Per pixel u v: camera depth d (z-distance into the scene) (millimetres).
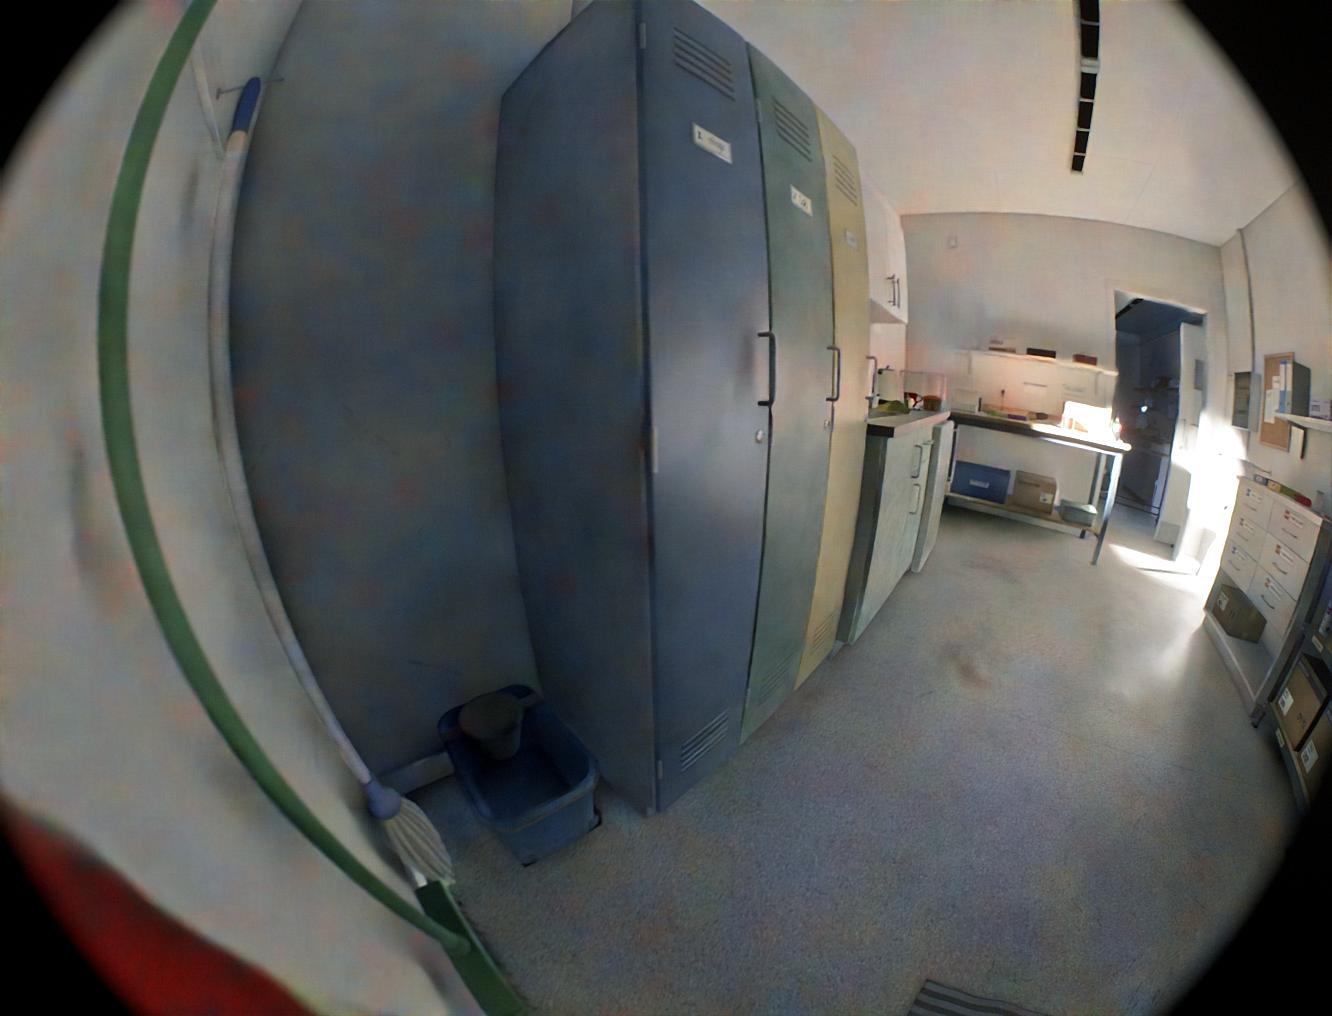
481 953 312
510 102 611
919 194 2243
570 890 639
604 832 802
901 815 735
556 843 724
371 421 694
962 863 537
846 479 1059
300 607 637
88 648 66
